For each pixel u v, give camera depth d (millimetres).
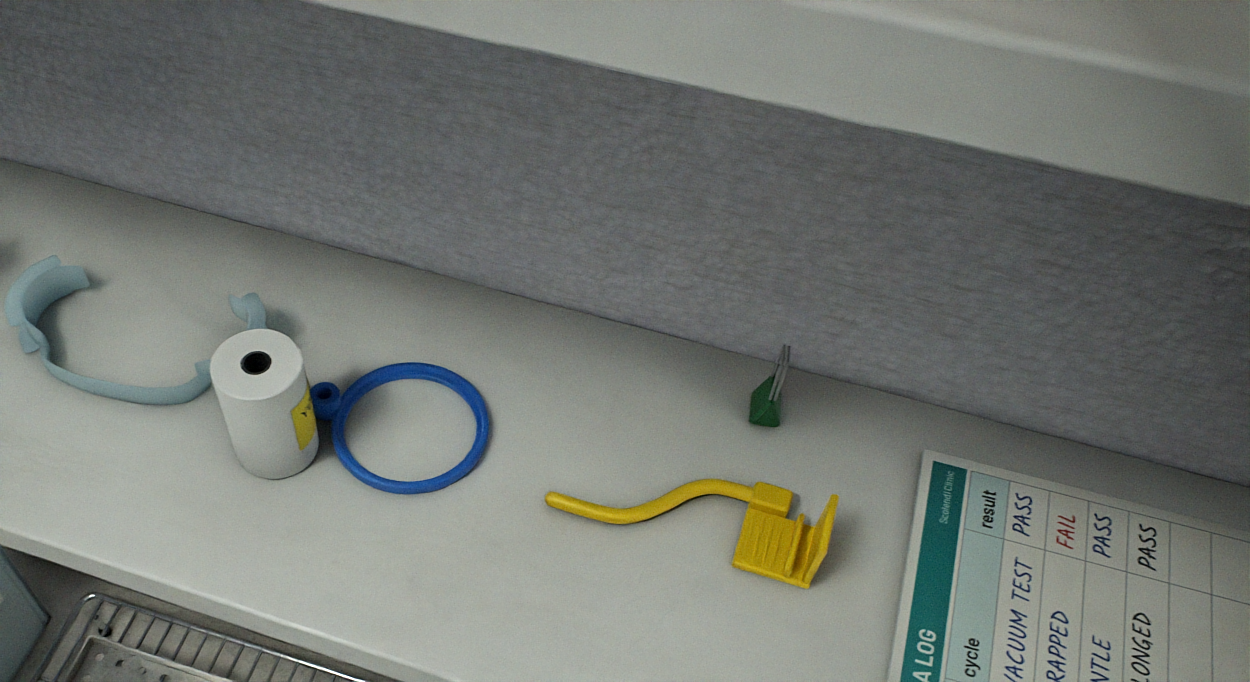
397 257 552
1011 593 447
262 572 457
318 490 479
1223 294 410
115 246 558
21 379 512
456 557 461
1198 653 432
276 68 480
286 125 505
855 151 415
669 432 495
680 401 504
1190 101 156
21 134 577
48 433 496
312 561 460
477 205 504
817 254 460
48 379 512
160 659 952
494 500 476
